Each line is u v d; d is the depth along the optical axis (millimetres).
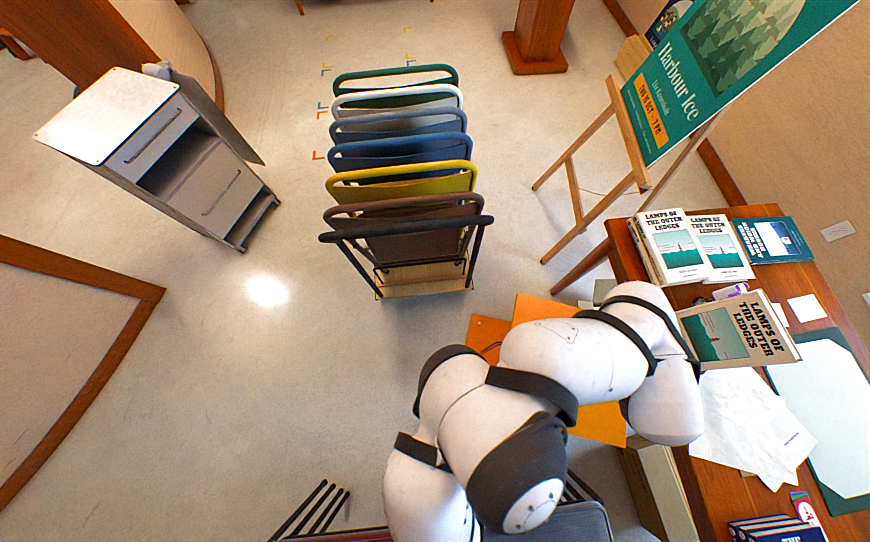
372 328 1584
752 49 683
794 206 1478
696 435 370
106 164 982
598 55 2438
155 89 1091
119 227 1873
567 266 1696
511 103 2216
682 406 375
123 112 1046
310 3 2859
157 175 1265
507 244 1757
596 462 1319
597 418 710
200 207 1377
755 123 1616
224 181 1449
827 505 643
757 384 750
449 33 2587
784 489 662
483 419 276
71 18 1310
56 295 1206
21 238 1863
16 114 2365
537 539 639
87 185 2023
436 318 1598
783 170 1508
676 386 384
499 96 2248
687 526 1068
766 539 571
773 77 1493
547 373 289
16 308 1091
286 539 674
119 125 1020
